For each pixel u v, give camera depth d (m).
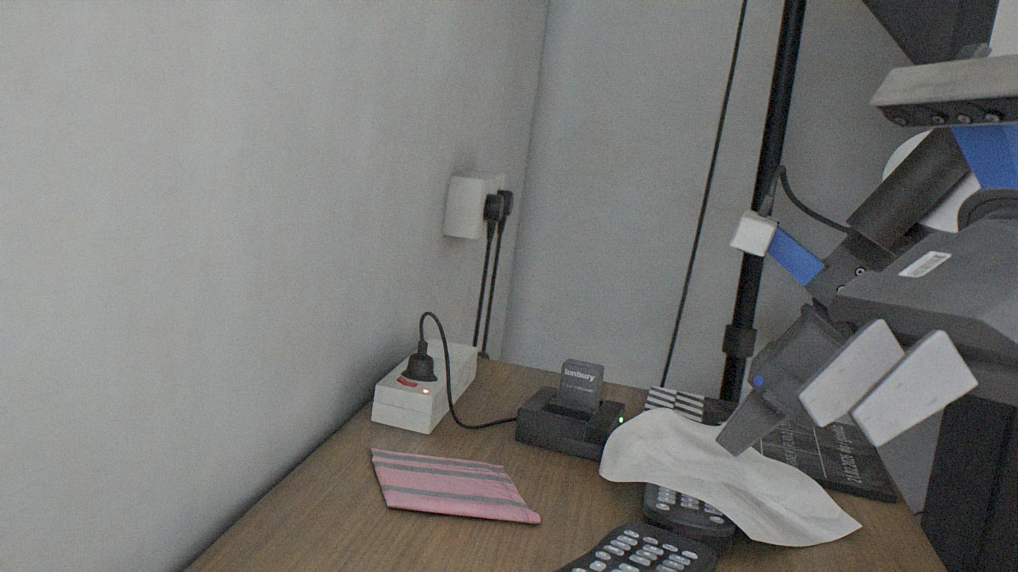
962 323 0.461
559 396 0.980
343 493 0.791
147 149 0.553
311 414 0.902
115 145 0.521
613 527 0.770
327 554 0.687
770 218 0.794
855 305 0.526
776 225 0.758
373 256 1.018
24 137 0.448
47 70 0.457
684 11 1.790
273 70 0.703
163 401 0.618
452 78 1.229
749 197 1.776
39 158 0.461
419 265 1.216
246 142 0.678
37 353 0.483
